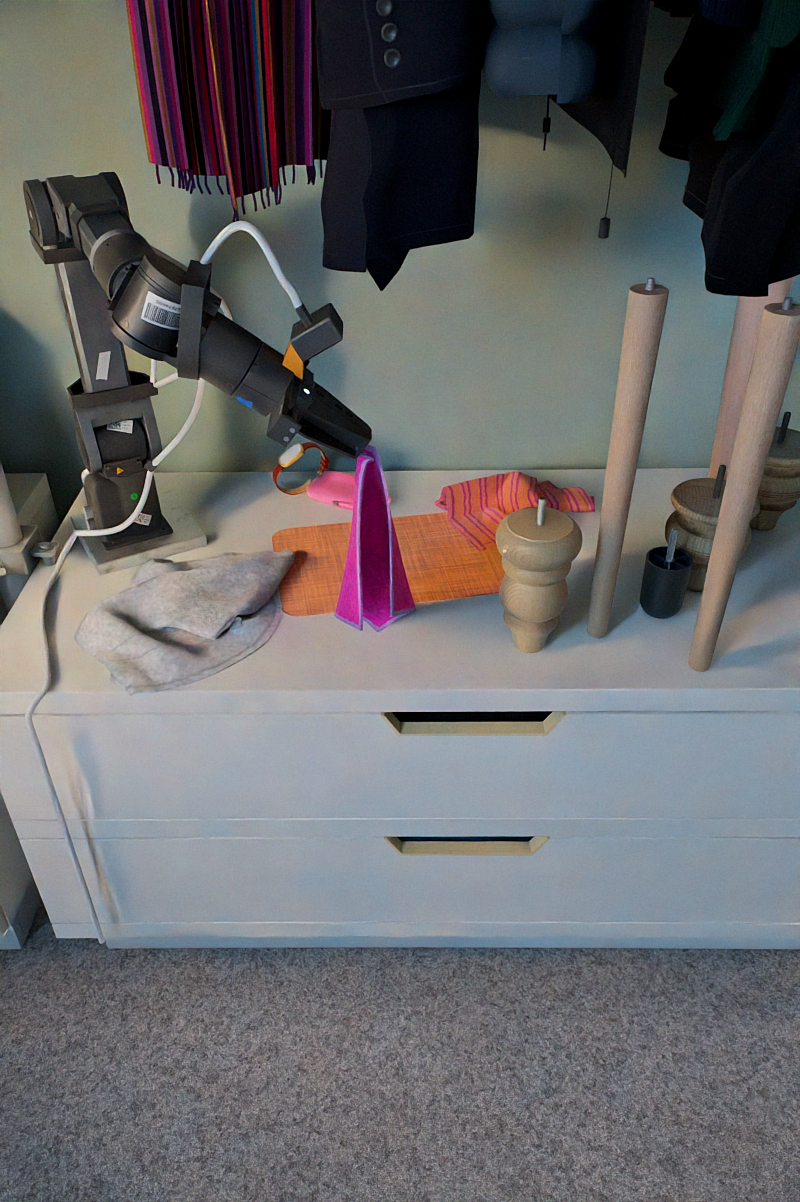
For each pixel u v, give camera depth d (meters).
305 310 0.788
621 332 1.296
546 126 1.018
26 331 1.304
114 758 1.031
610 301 1.271
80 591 1.124
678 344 1.306
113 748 1.022
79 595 1.117
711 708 0.977
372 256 0.815
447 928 1.215
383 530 0.960
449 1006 1.277
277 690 0.969
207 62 0.825
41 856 1.133
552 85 0.687
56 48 1.102
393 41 0.694
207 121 0.851
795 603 1.083
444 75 0.705
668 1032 1.244
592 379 1.338
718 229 0.782
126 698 0.976
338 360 1.324
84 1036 1.251
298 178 1.182
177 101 0.818
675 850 1.116
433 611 1.080
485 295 1.267
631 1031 1.245
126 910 1.197
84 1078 1.205
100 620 1.011
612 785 1.050
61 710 0.987
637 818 1.085
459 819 1.088
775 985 1.298
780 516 1.246
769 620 1.057
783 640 1.027
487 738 1.008
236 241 1.228
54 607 1.097
